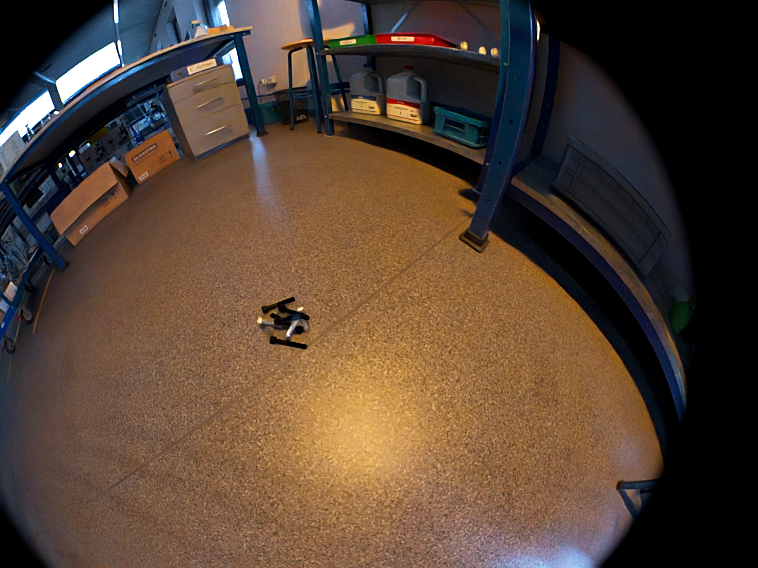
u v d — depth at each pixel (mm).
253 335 448
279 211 662
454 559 184
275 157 941
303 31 776
